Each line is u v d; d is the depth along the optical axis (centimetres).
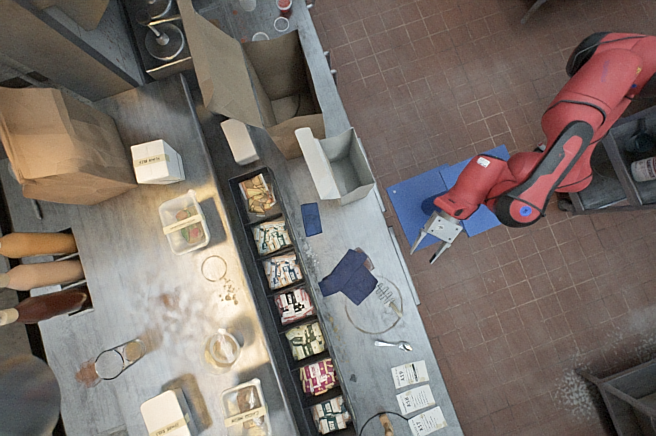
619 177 140.2
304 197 98.9
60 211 98.6
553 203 189.4
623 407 159.3
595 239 187.3
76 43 67.8
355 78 196.8
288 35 72.7
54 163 62.4
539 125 193.9
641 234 187.7
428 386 93.3
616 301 183.9
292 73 88.7
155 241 82.5
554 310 183.4
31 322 74.7
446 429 92.4
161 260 82.1
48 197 69.5
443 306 183.6
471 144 192.9
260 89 85.3
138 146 73.8
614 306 183.6
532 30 199.7
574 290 184.5
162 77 90.5
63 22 66.1
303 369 90.3
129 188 82.7
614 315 183.2
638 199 135.1
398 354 94.4
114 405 93.1
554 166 53.9
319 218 96.3
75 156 65.6
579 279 185.0
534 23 200.1
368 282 96.3
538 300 183.9
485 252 186.6
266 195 95.2
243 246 97.5
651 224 188.1
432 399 93.0
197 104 101.8
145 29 87.3
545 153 55.0
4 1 54.1
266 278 95.7
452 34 199.5
